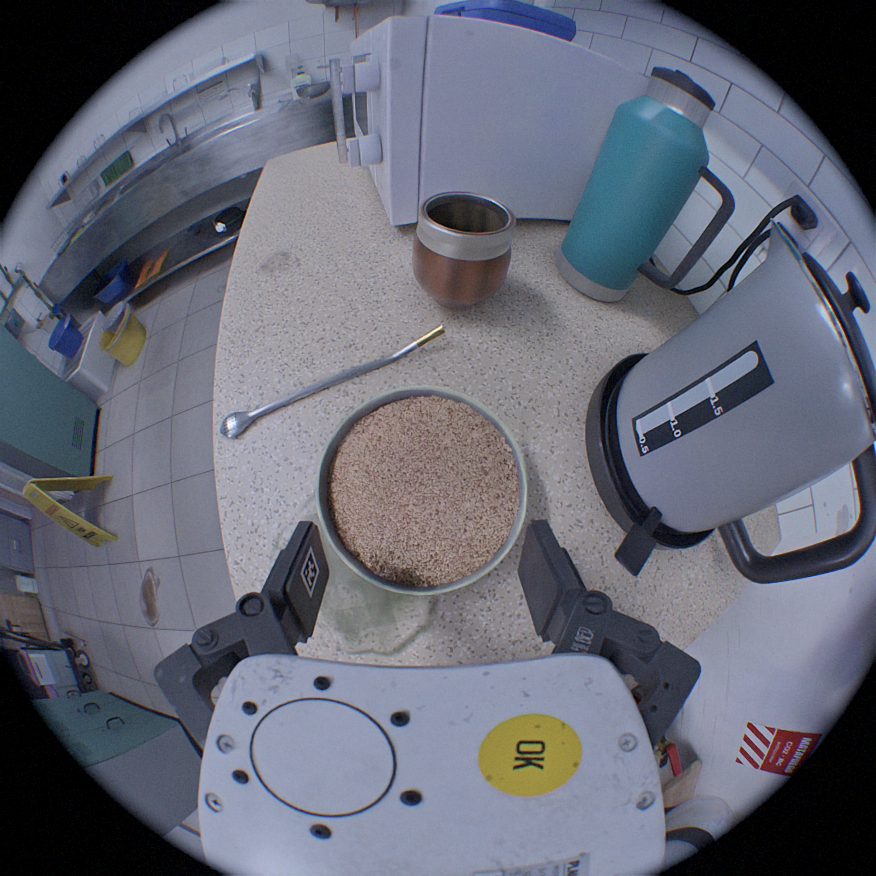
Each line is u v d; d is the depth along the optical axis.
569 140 0.203
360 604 0.190
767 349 0.082
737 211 0.171
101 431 1.068
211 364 1.239
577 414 0.246
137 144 0.475
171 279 1.447
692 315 0.312
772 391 0.083
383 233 0.307
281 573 0.087
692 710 0.328
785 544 0.211
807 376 0.061
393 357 0.246
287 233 0.306
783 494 0.095
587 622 0.074
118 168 0.501
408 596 0.194
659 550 0.212
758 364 0.089
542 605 0.097
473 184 0.257
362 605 0.189
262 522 0.203
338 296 0.271
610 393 0.240
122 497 0.979
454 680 0.055
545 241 0.322
